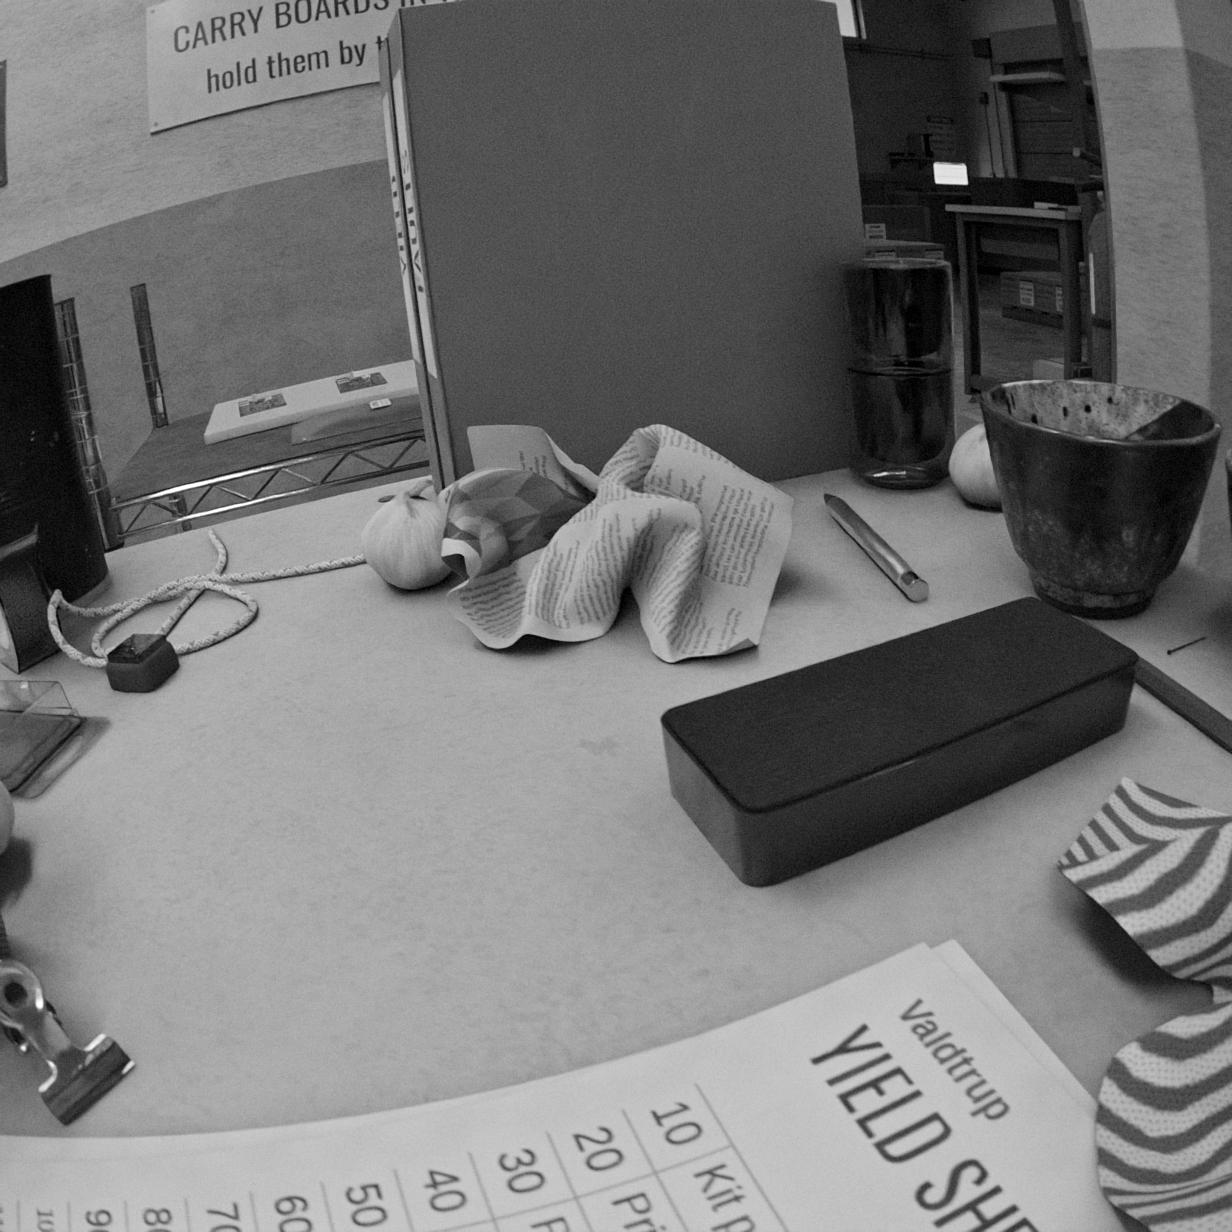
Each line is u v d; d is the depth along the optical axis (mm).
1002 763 251
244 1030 196
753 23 439
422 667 372
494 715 332
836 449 552
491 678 358
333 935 230
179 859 262
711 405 516
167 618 451
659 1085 173
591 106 433
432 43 394
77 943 223
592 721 322
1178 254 1062
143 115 2357
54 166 2301
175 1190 143
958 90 9220
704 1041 183
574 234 457
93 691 379
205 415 1177
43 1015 171
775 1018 187
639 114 442
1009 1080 158
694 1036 190
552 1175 153
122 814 286
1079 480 306
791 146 474
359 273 2827
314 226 2718
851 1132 155
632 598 413
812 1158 150
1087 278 3024
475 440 444
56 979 207
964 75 9010
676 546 371
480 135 422
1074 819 238
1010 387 376
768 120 464
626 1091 172
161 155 2438
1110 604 337
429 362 487
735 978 206
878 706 259
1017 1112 149
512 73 414
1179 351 1123
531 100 423
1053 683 257
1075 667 263
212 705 357
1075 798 247
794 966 207
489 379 471
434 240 435
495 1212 145
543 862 254
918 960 196
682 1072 176
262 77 2446
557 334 474
